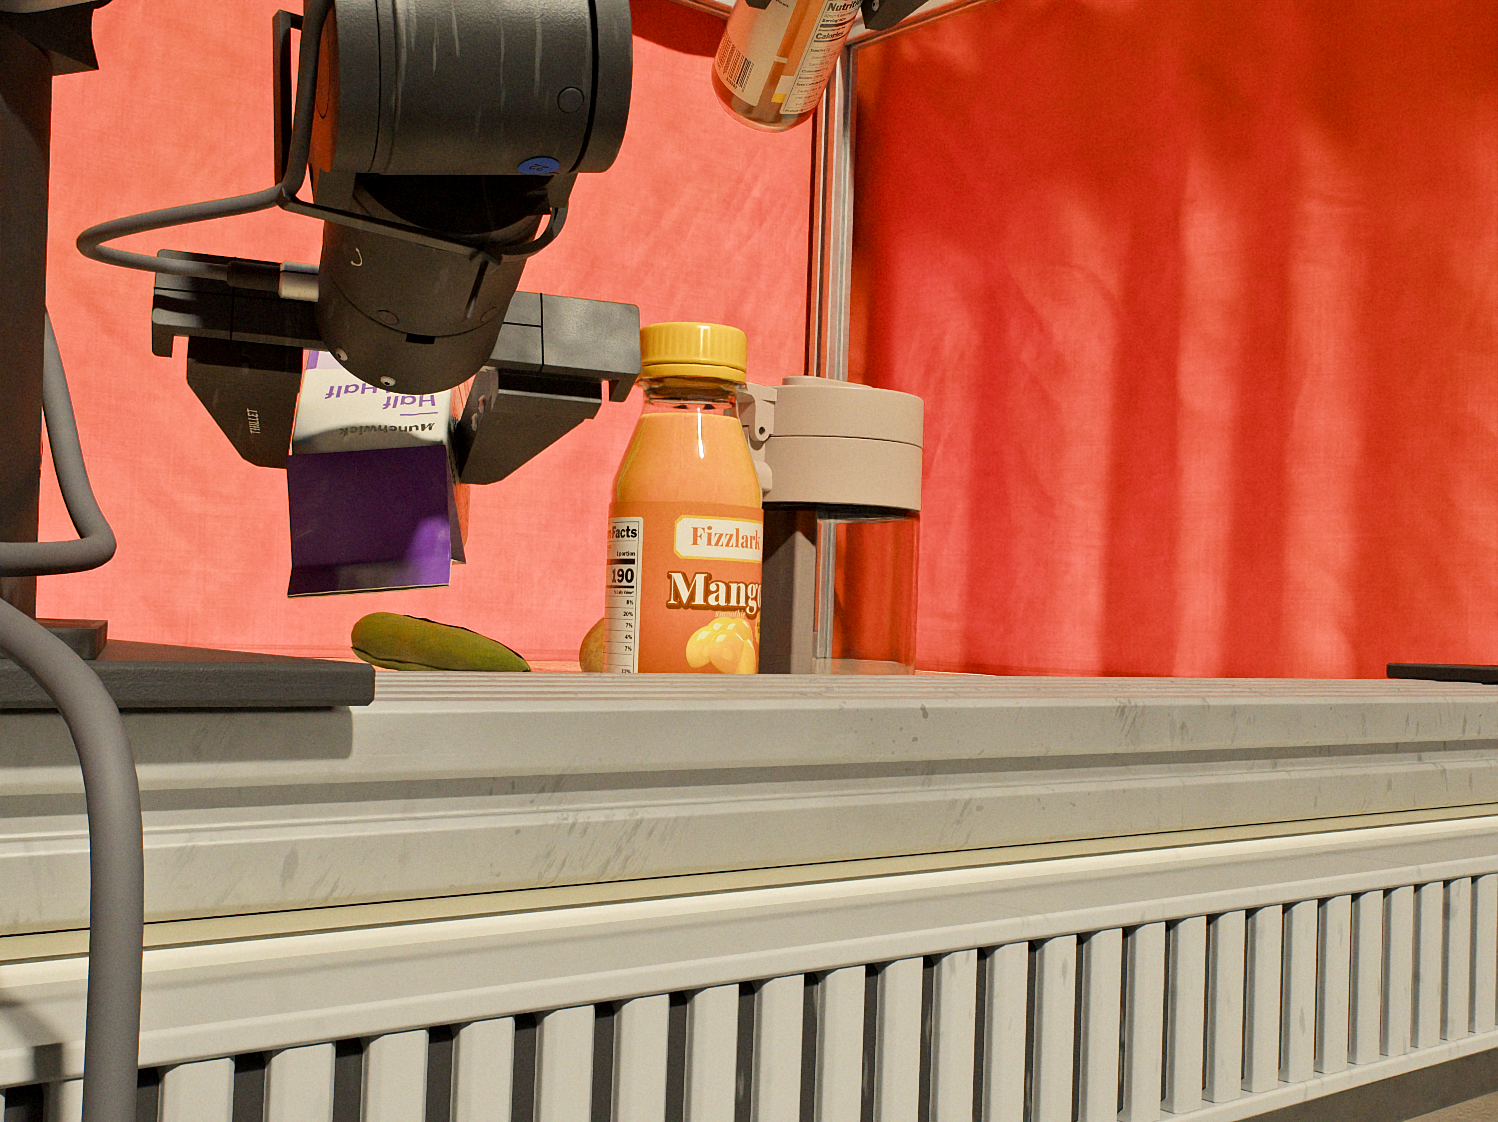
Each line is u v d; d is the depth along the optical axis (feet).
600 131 1.317
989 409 5.168
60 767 0.713
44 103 0.828
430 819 0.832
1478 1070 1.493
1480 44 3.976
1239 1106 1.026
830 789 1.023
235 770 0.763
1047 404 4.948
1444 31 4.049
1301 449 4.281
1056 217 4.962
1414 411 4.061
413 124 1.258
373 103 1.237
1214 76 4.561
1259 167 4.448
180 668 0.713
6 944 0.691
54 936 0.710
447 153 1.294
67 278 4.112
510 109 1.275
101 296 4.170
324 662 0.767
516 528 4.921
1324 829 1.280
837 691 1.120
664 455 1.924
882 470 2.369
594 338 1.759
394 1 1.221
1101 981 0.946
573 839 0.881
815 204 5.630
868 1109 0.842
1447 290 4.005
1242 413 4.453
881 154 5.604
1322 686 1.693
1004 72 5.173
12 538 0.798
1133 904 0.961
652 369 1.953
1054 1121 0.919
